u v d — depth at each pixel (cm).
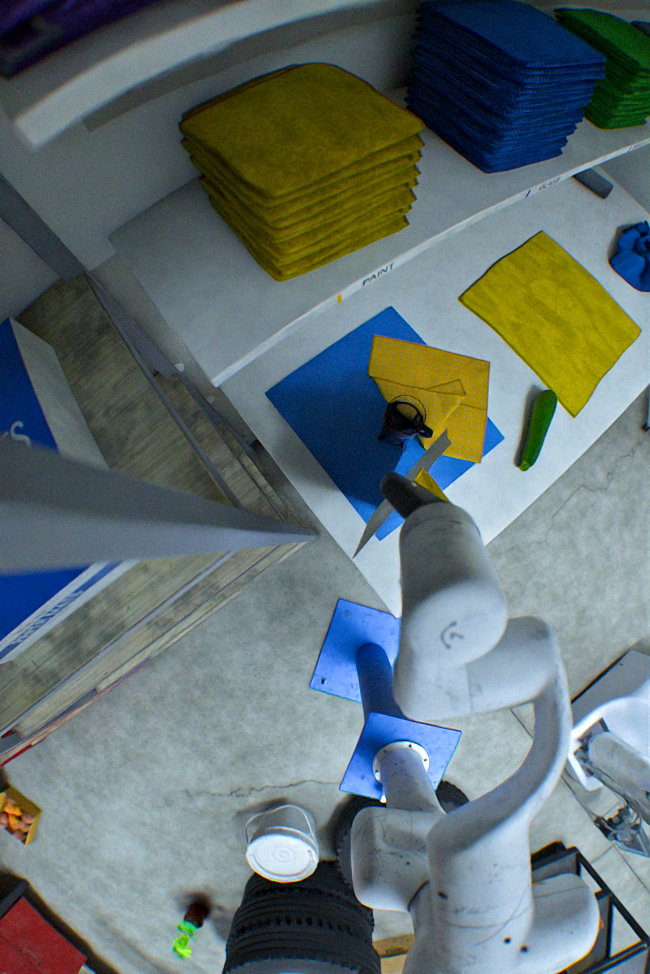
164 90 31.2
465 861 21.7
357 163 30.7
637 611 165.6
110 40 10.1
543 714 26.7
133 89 26.4
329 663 165.3
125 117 31.5
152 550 19.2
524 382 88.2
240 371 89.4
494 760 159.3
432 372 88.1
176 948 117.7
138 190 42.2
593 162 46.8
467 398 87.3
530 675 26.9
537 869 135.5
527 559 169.9
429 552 29.6
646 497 171.8
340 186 32.2
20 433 32.8
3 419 33.0
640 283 90.6
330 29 33.0
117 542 14.8
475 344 89.4
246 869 153.5
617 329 89.4
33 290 43.7
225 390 88.9
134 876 152.0
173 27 10.0
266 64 34.6
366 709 105.8
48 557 11.2
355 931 112.3
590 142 46.9
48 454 11.2
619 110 42.6
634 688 136.5
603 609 166.3
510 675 27.2
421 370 88.2
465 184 45.2
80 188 36.1
